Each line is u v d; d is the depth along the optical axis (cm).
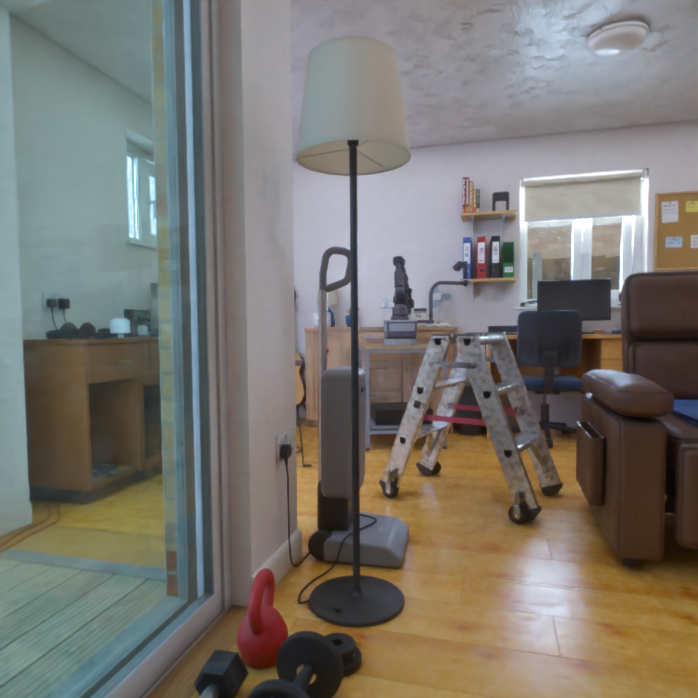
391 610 149.0
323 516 189.1
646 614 148.2
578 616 147.5
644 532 168.5
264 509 160.9
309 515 228.5
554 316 345.8
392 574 173.5
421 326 403.2
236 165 146.9
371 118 135.4
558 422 387.5
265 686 98.8
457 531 209.2
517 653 131.1
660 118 377.2
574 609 151.2
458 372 273.5
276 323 168.9
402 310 363.9
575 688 118.3
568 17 252.2
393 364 408.1
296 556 184.1
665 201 388.0
